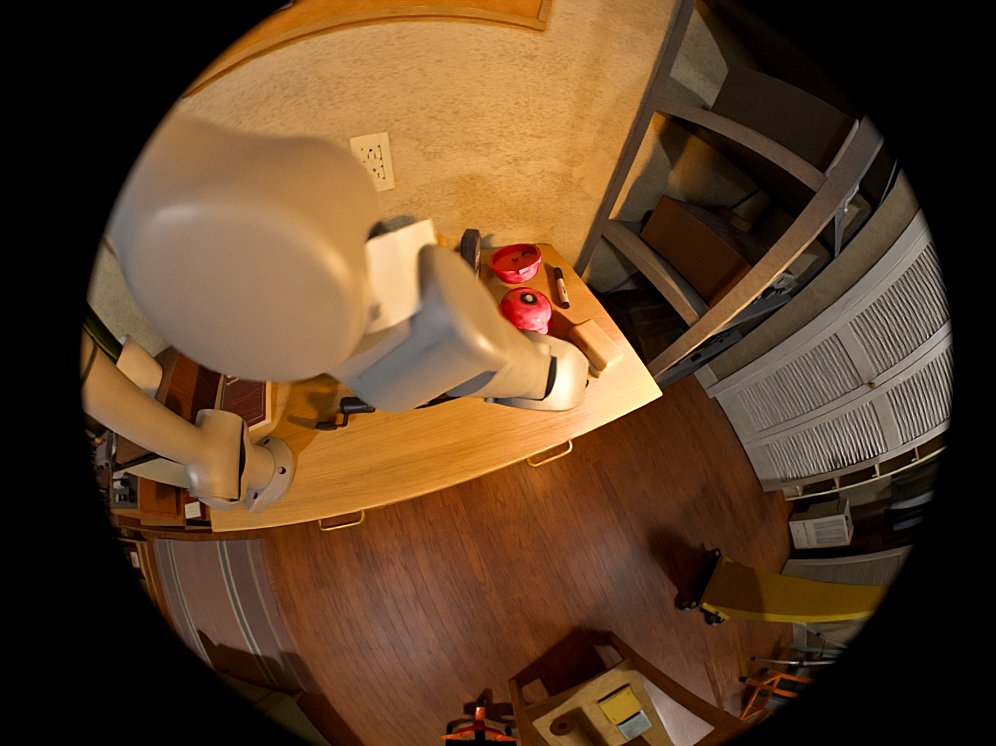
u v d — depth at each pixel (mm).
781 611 290
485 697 440
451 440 309
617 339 453
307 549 677
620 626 683
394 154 296
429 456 293
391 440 295
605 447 1163
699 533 946
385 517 846
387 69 159
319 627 484
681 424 1297
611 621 699
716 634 587
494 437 320
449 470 288
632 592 780
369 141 254
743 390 1220
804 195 239
